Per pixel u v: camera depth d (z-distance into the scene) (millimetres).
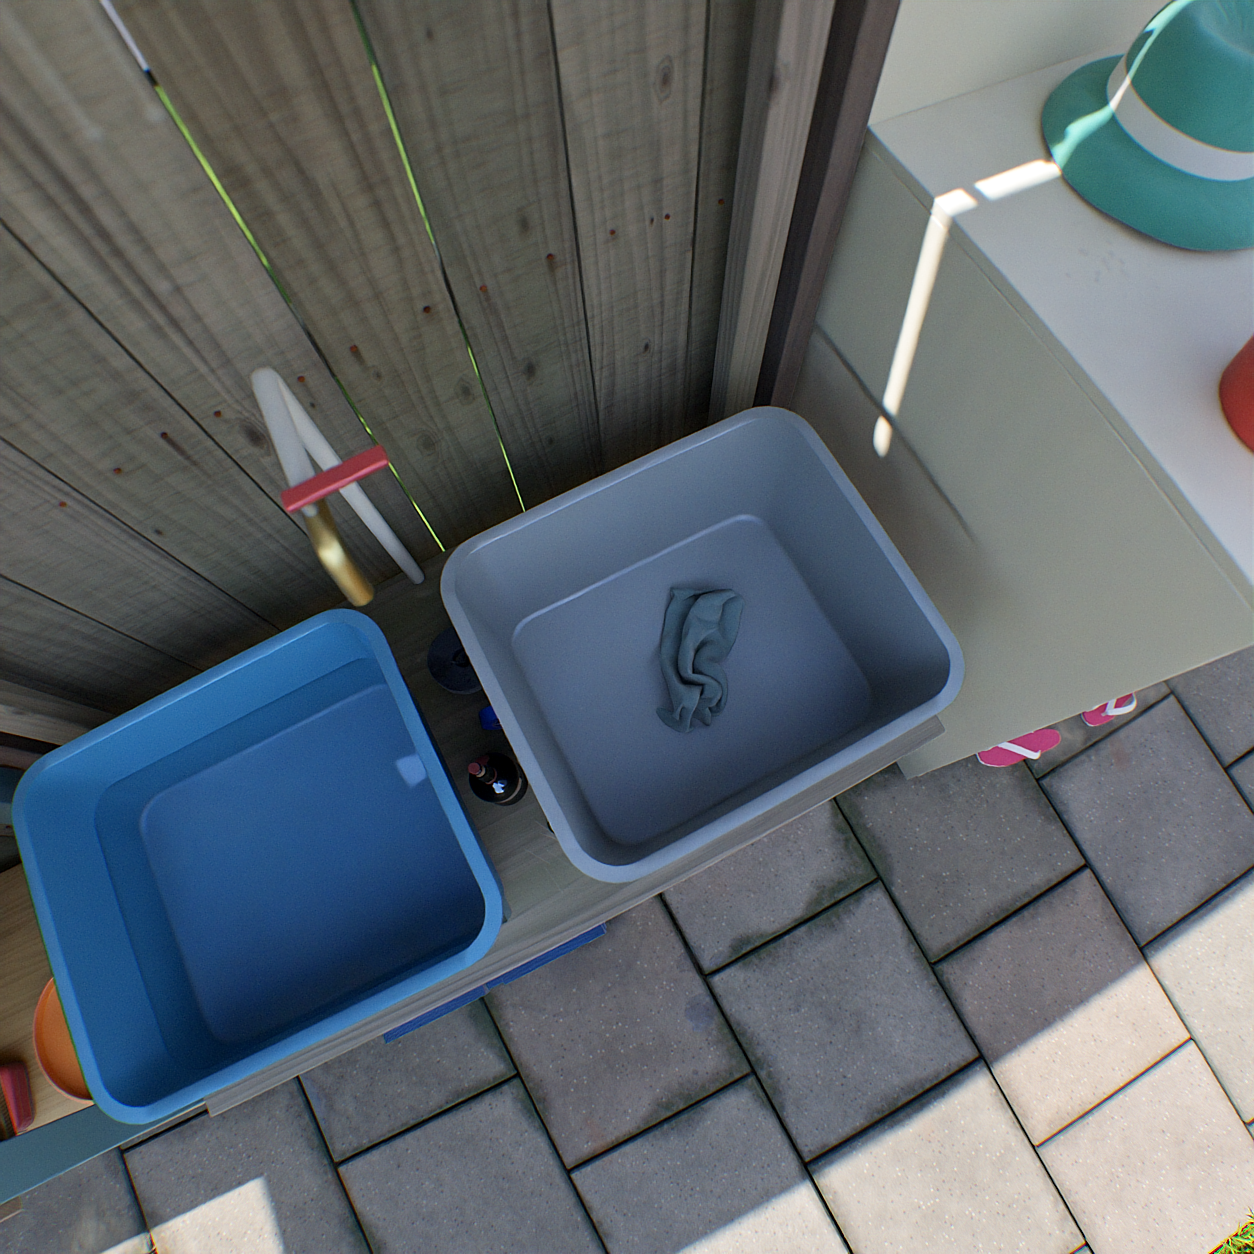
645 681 1032
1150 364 631
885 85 681
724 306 880
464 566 863
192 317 594
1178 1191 1268
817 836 1484
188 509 794
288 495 538
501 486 1084
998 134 717
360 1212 1290
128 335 576
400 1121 1338
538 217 684
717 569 1077
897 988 1396
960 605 1020
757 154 652
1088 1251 1245
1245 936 1401
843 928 1432
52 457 638
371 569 1106
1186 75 583
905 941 1421
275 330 650
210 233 538
